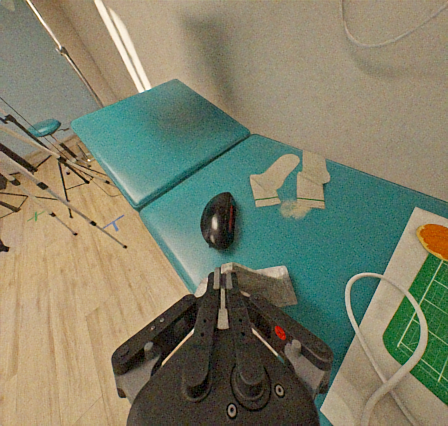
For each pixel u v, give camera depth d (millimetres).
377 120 445
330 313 295
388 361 246
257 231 418
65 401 749
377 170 520
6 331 981
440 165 410
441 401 217
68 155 2365
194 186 565
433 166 420
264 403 66
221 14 579
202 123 743
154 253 1151
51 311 1013
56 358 857
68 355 857
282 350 101
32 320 997
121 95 2287
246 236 414
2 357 899
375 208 407
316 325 287
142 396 68
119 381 81
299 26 445
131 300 979
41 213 1630
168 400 67
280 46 506
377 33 357
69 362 837
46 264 1238
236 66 663
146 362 86
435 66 329
